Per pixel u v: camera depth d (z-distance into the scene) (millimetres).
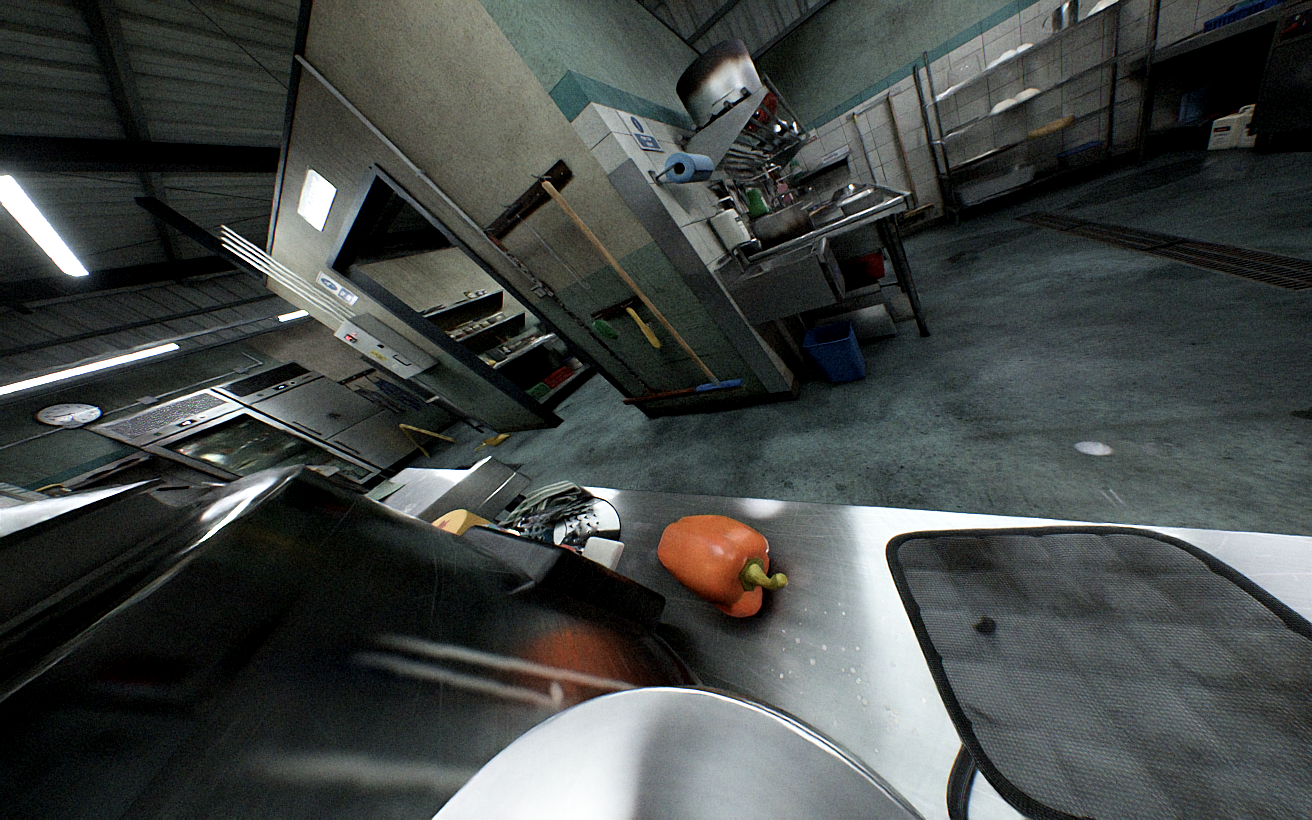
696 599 266
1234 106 2202
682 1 2848
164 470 3182
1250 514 632
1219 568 159
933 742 155
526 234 1374
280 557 82
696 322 1460
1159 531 186
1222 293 1123
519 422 3089
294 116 1279
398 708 73
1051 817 123
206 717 54
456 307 3271
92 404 3001
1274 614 142
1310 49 1512
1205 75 2332
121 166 1901
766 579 218
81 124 1804
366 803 58
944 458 1015
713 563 225
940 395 1260
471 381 2702
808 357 2020
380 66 1041
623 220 1191
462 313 3525
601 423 2515
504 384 2635
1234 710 126
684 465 1566
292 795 53
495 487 525
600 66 1049
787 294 1265
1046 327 1347
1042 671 154
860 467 1120
